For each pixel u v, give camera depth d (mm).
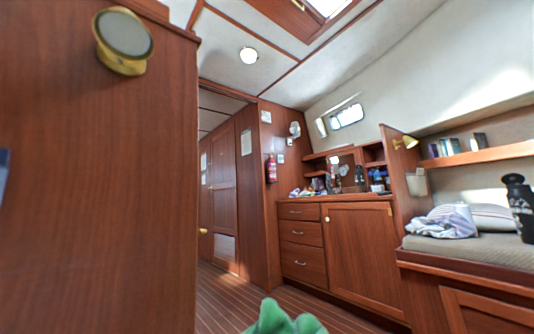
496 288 753
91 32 372
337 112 2147
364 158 1856
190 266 395
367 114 1856
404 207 1237
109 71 375
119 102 374
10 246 272
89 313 303
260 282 1874
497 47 1089
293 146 2391
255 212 2022
